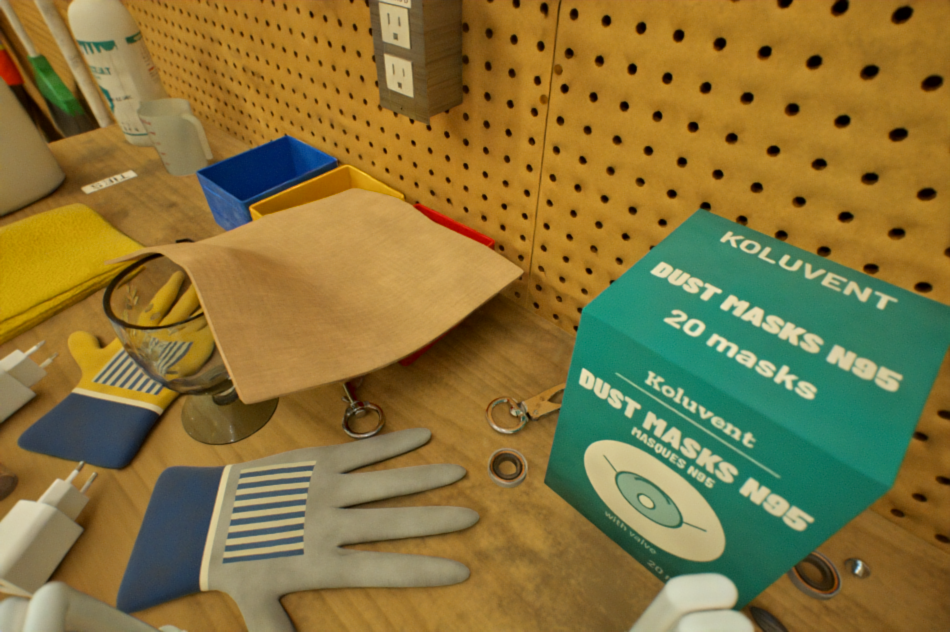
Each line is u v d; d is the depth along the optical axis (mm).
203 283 327
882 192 278
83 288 548
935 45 237
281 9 579
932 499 349
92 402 434
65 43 1096
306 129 682
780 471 221
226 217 612
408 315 417
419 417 437
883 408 214
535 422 432
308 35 569
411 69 412
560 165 421
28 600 203
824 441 203
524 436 422
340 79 570
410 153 552
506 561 349
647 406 262
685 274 280
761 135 304
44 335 513
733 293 268
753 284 273
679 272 281
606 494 333
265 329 337
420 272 459
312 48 577
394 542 360
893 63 249
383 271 462
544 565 347
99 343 504
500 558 351
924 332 246
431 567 335
